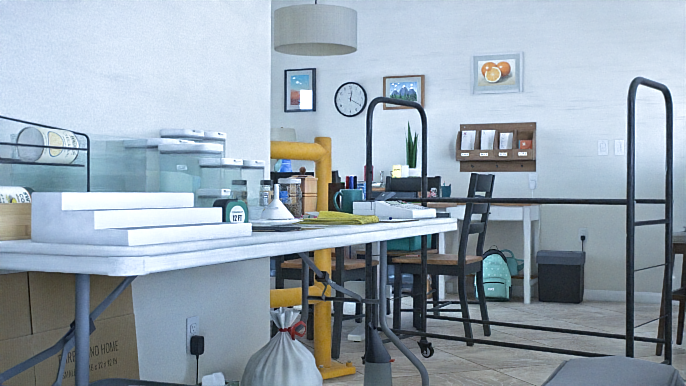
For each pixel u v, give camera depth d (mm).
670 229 3541
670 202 3541
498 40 6845
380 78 7255
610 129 6499
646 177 6395
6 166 2109
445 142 7025
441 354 4353
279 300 3673
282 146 3687
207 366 2941
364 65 7314
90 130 2389
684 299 4276
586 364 1113
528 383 3701
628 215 3163
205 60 2920
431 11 7071
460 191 6974
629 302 3161
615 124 6484
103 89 2439
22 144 1707
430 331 5069
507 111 6817
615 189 6485
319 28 4891
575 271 6353
